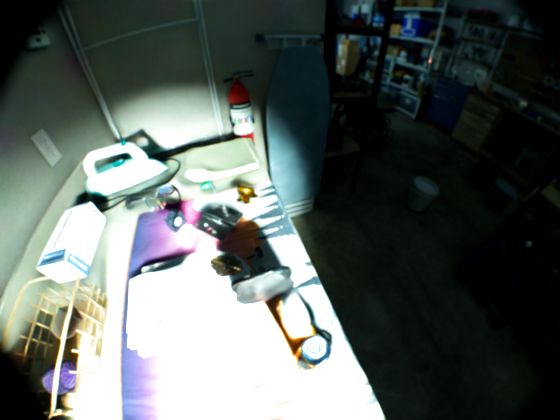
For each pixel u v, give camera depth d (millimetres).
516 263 928
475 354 852
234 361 260
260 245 410
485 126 2157
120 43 567
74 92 524
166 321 284
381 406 756
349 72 4082
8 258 247
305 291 341
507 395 641
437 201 1792
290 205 1532
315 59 791
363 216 1669
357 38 3561
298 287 347
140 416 188
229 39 731
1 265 226
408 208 1728
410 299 1157
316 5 710
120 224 451
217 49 746
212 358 261
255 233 431
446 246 1423
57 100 439
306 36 777
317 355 223
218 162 615
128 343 261
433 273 1271
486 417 598
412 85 3363
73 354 227
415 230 1550
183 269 347
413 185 1614
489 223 1572
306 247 1470
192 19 582
